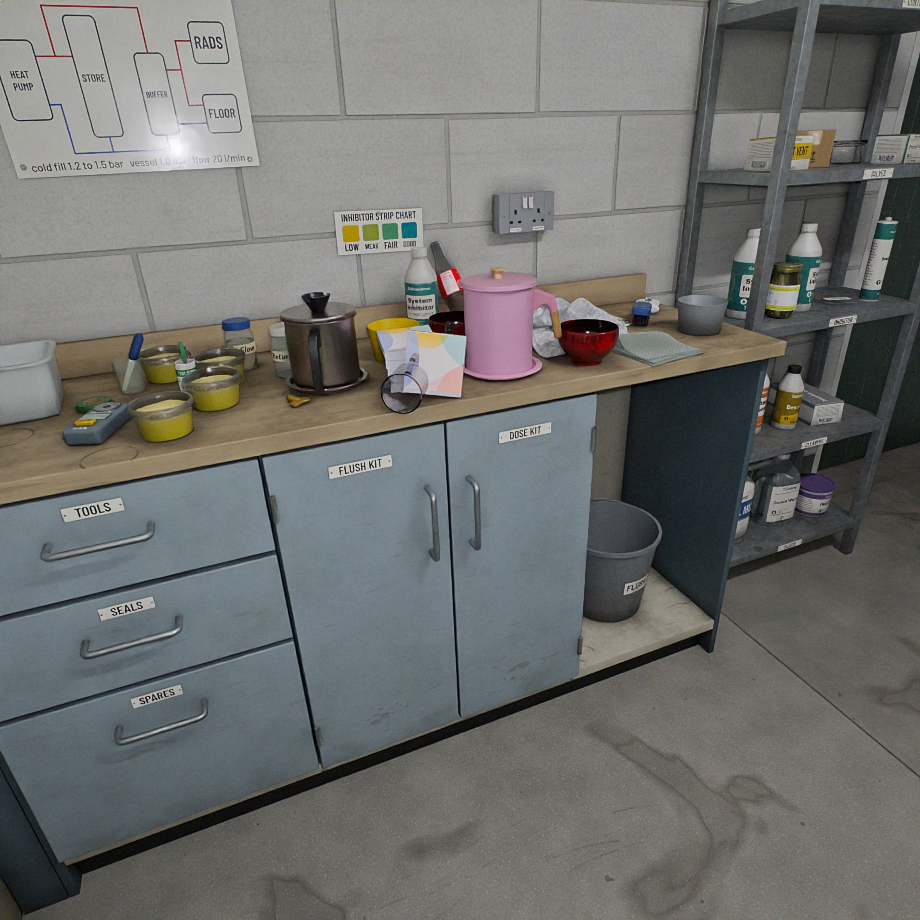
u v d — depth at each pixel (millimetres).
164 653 1075
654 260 1730
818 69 1691
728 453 1540
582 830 1324
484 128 1413
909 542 2217
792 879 1224
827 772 1427
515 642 1407
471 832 1327
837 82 1731
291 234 1344
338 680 1250
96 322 1268
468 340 1190
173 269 1284
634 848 1287
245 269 1337
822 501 2089
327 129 1291
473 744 1522
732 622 1878
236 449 974
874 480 2619
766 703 1606
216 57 1169
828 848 1276
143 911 1208
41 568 939
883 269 1775
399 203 1406
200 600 1062
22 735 1034
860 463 2757
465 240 1499
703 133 1592
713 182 1594
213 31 1152
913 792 1378
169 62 1145
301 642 1178
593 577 1642
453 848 1298
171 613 1051
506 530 1265
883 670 1693
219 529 1024
